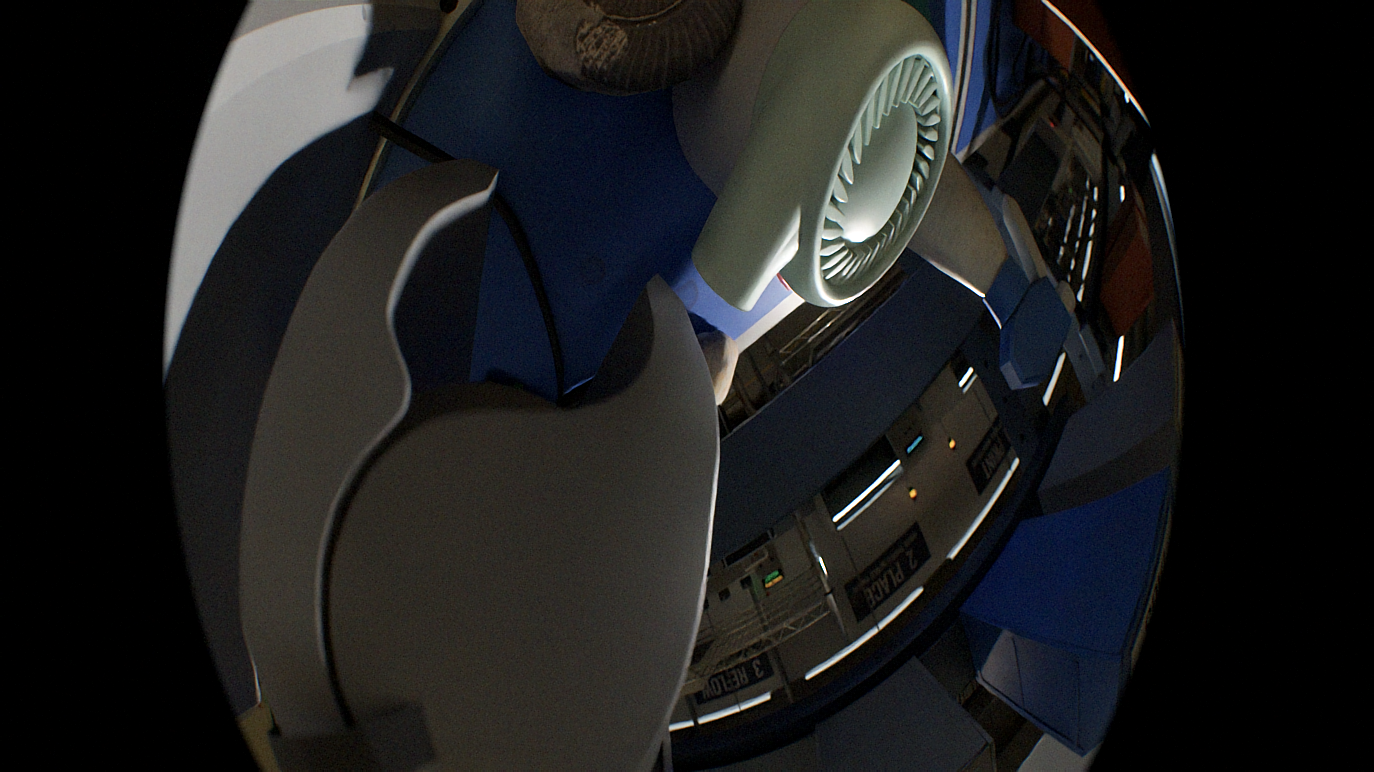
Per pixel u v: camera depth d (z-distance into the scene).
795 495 0.238
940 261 0.111
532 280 0.159
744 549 0.865
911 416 1.987
